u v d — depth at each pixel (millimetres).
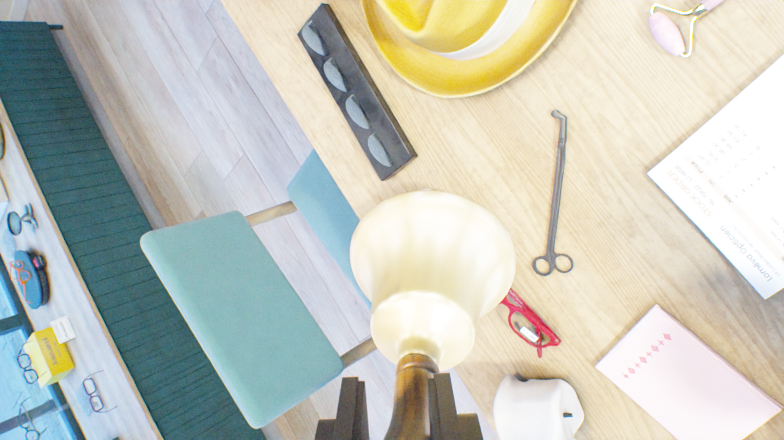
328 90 716
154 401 1974
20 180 2180
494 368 648
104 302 2057
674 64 470
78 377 2229
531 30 538
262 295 1006
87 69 2600
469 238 240
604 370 558
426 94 627
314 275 1922
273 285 1035
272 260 1074
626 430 564
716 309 489
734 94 446
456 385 1637
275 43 757
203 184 2212
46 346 2189
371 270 249
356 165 714
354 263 268
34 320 2426
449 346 217
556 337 588
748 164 444
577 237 554
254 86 1906
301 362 962
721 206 463
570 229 557
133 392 1927
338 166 733
